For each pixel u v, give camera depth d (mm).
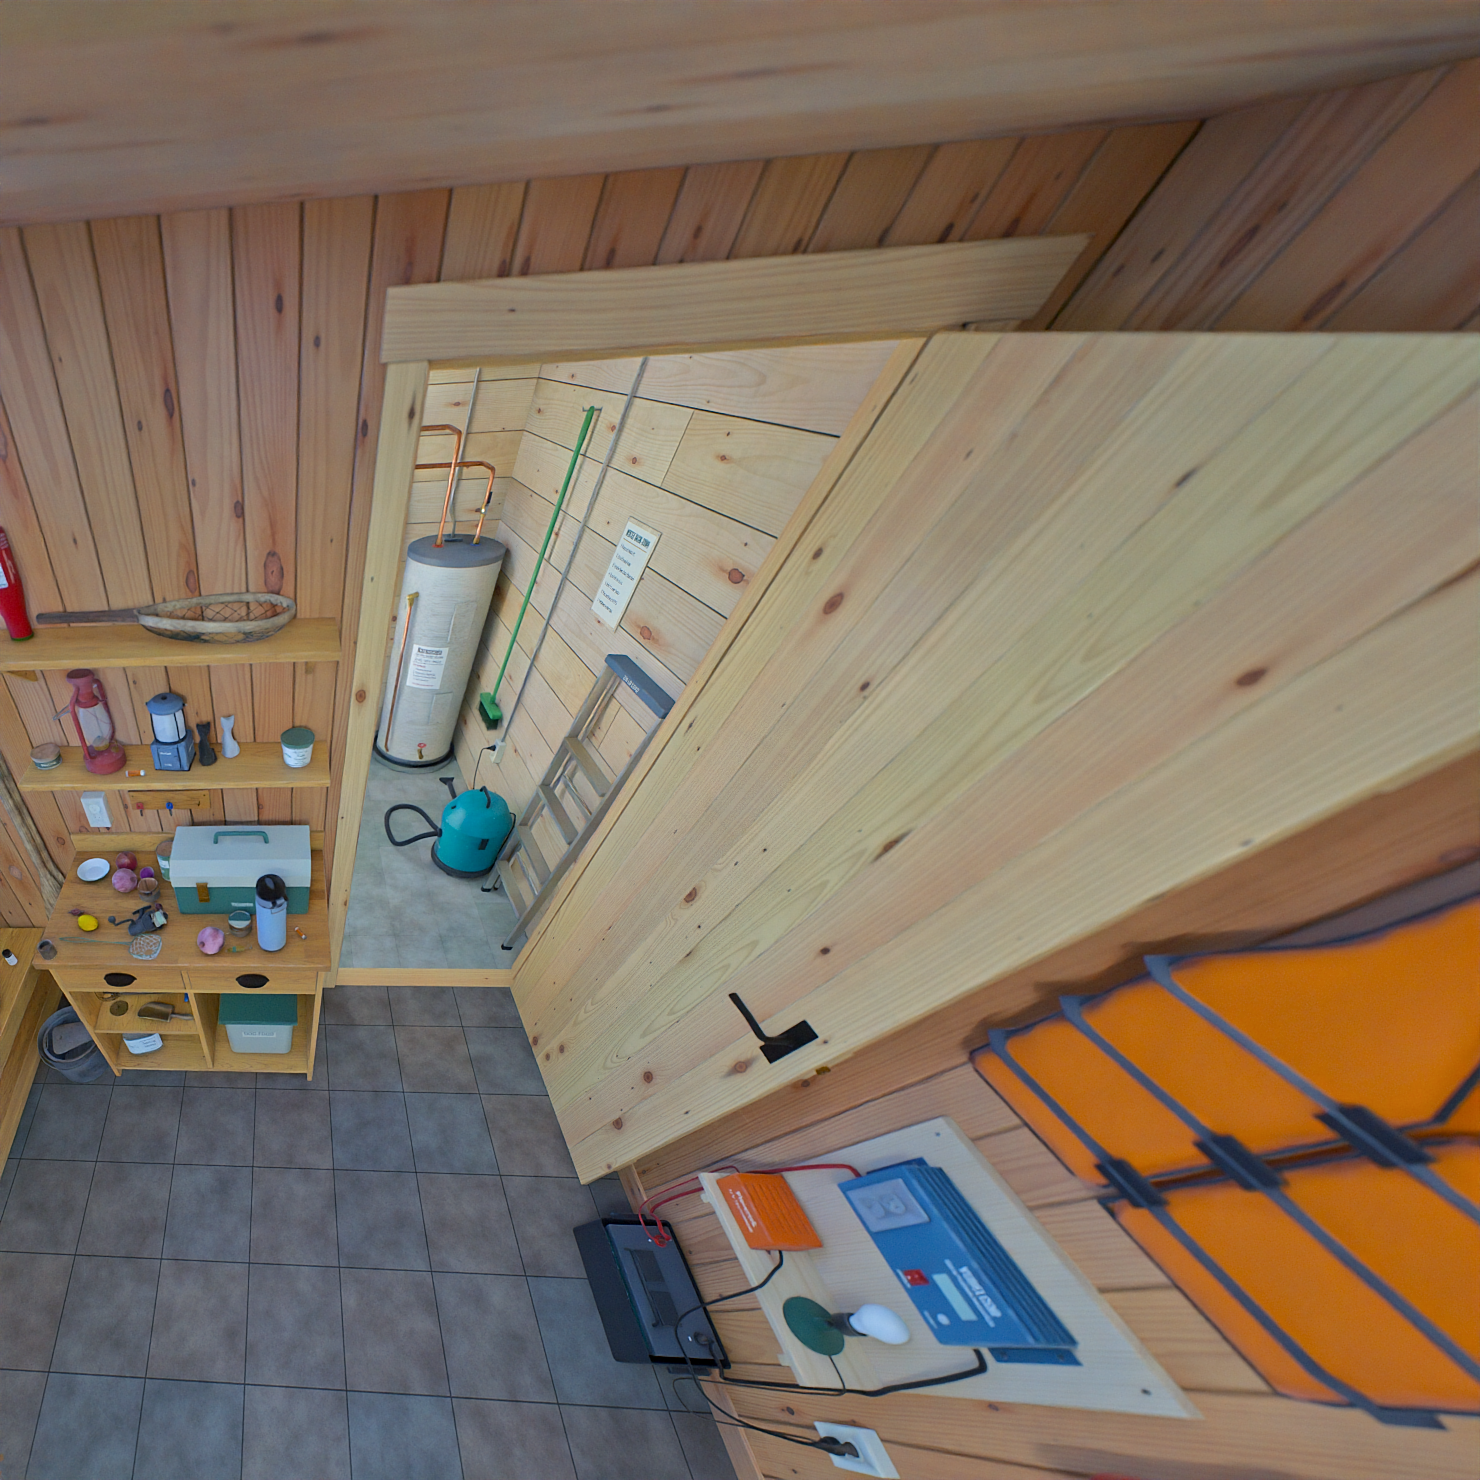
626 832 1547
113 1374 1540
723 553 1408
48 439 965
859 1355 1043
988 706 759
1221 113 649
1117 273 743
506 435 2600
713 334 820
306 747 1296
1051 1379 792
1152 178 707
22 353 880
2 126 424
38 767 1392
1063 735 687
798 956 1040
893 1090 1016
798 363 1204
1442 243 534
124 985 1528
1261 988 575
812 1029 1011
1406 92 552
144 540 1085
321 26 315
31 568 1131
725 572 1401
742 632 1156
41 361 887
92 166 537
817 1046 1005
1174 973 638
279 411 922
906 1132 977
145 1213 1819
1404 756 480
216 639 1124
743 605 1199
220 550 1090
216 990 1583
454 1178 1844
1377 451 490
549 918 2049
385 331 832
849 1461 1059
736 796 1176
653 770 1433
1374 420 491
